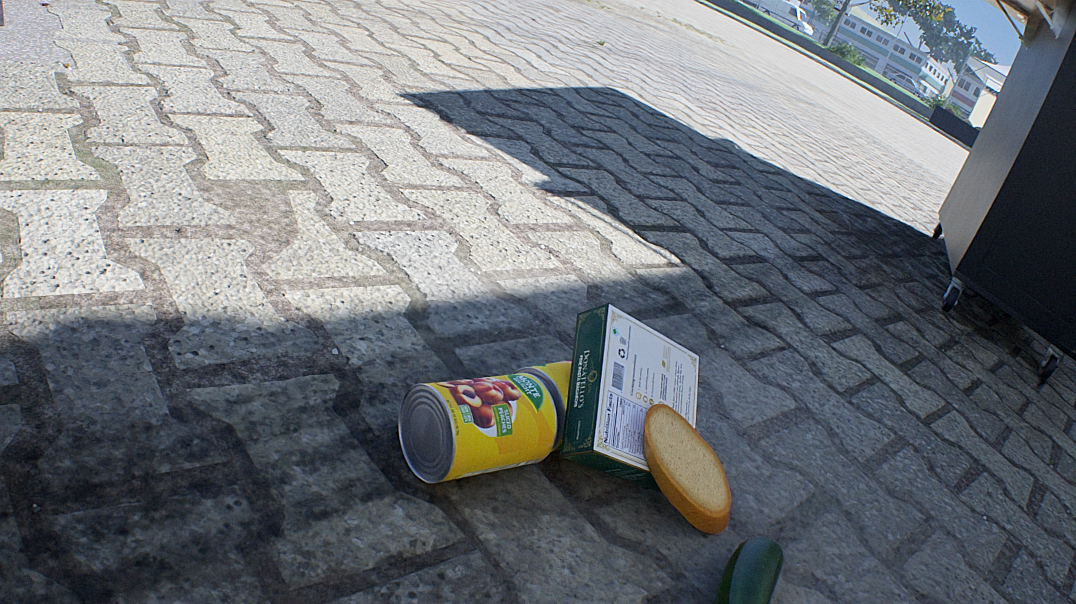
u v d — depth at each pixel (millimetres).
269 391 609
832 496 792
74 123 866
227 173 909
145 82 1066
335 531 510
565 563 567
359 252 865
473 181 1193
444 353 758
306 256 812
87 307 594
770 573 564
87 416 496
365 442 598
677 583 594
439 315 810
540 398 609
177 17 1432
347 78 1437
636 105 2291
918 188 3785
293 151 1039
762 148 2544
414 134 1287
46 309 568
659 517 657
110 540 418
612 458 601
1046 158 1481
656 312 1030
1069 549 884
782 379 997
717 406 870
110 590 387
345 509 532
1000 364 1542
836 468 844
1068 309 1533
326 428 599
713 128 2476
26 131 800
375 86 1450
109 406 514
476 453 562
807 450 856
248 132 1041
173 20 1401
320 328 712
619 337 644
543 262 1026
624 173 1553
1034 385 1517
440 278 880
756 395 927
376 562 502
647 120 2137
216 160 927
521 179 1285
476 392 579
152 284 661
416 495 577
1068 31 1434
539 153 1453
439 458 561
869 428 972
